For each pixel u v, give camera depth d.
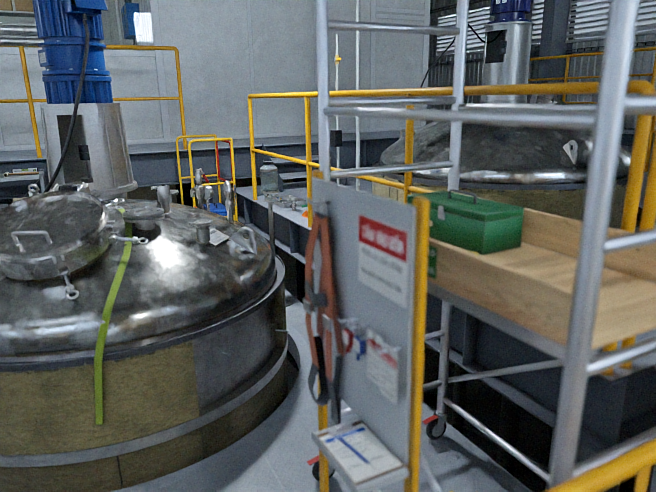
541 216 1.900
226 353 2.744
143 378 2.428
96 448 2.423
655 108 1.003
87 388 2.339
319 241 1.660
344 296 1.601
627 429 2.167
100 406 2.369
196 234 2.949
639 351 1.190
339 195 1.537
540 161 3.893
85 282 2.470
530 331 1.285
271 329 3.228
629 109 0.969
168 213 3.172
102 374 2.346
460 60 2.212
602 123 0.960
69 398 2.330
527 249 1.908
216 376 2.751
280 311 3.288
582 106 1.730
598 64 8.101
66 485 2.454
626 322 1.292
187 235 2.956
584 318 1.061
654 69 6.697
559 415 1.151
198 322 2.601
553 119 1.061
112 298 2.427
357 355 1.494
